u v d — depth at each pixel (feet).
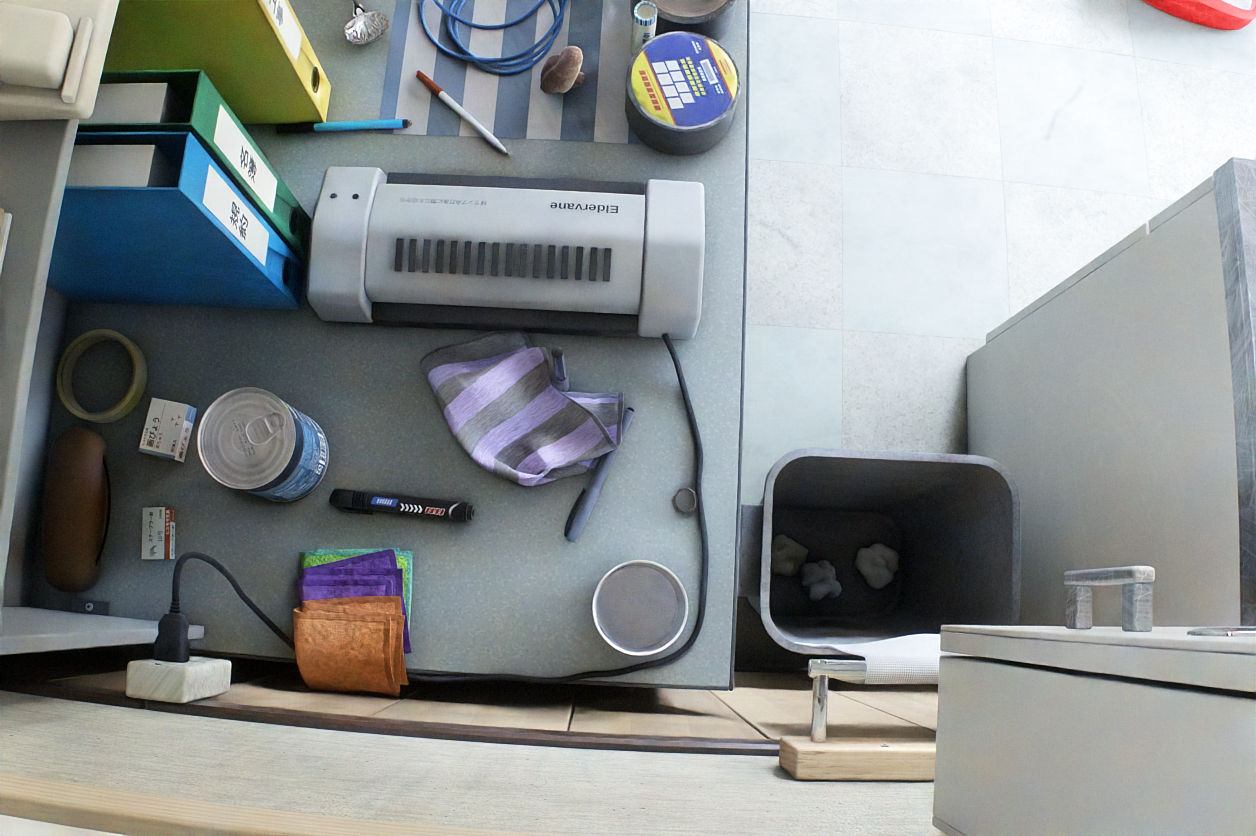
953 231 5.689
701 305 3.196
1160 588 3.343
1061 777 1.025
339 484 3.075
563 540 3.056
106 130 2.237
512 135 3.289
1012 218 5.713
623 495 3.084
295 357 3.145
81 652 3.393
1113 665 0.939
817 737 2.063
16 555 2.901
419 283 2.962
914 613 4.979
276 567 3.025
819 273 5.626
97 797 0.986
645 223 2.987
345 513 3.059
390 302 3.073
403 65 3.331
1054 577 4.236
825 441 5.454
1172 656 0.832
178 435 3.021
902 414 5.488
